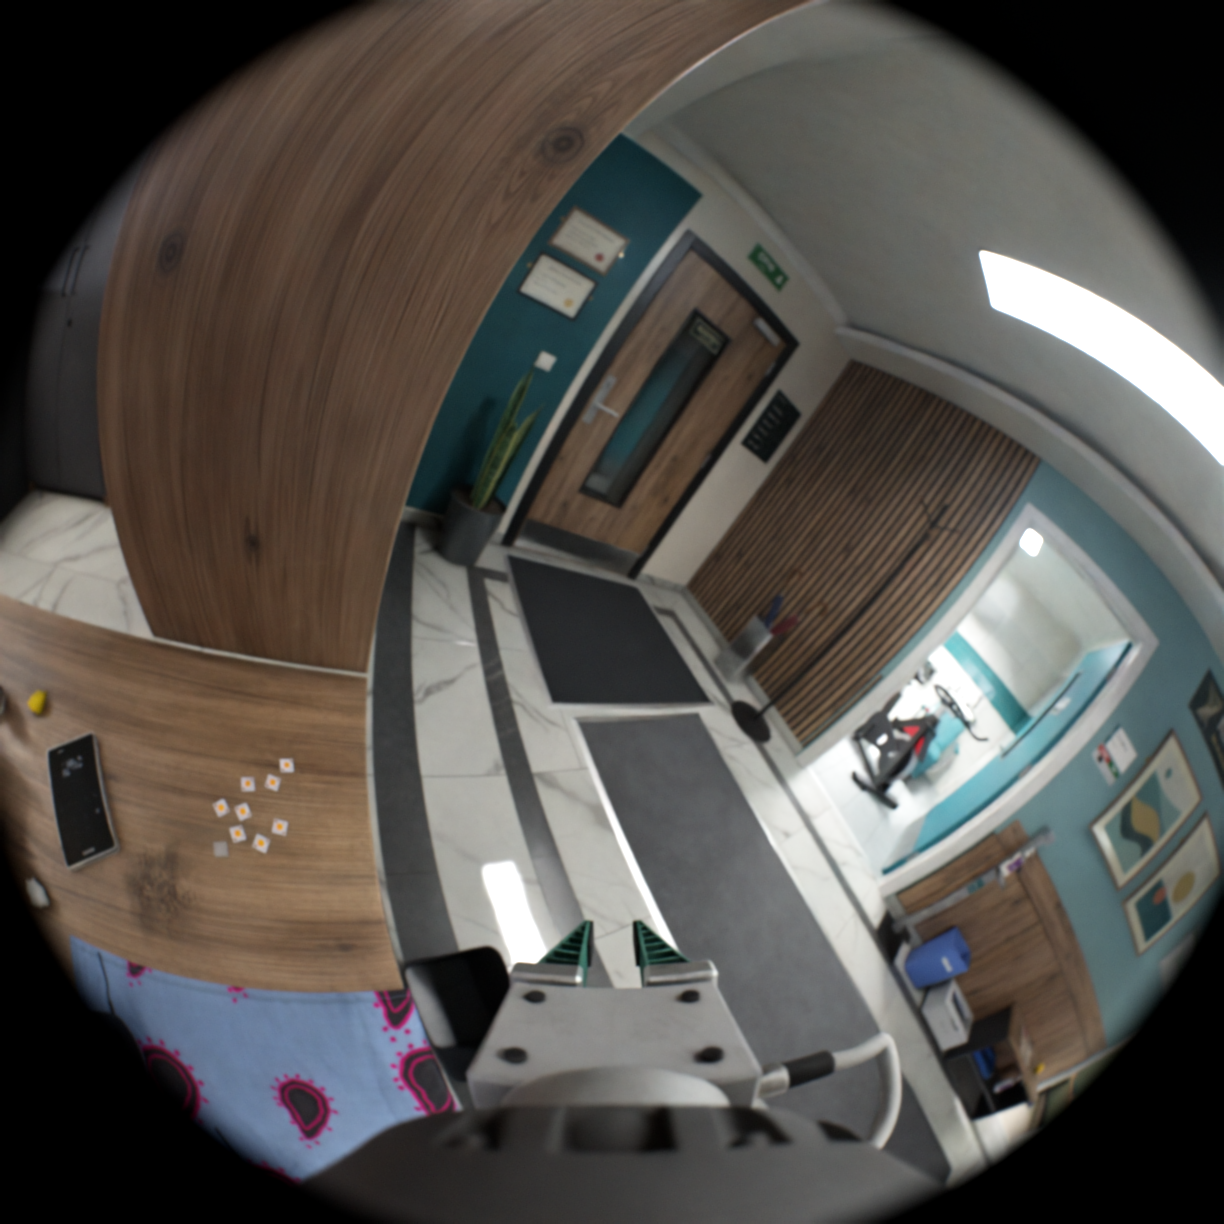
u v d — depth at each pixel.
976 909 1.022
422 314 0.156
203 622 0.233
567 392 1.788
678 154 0.940
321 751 0.288
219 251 0.057
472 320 0.171
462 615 1.629
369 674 1.130
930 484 1.736
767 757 2.059
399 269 0.129
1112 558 0.795
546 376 1.684
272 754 0.249
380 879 0.685
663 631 2.558
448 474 1.838
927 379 1.600
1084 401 0.618
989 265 0.545
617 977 0.766
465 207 0.114
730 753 1.909
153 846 0.100
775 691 2.446
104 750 0.099
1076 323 0.373
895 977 1.010
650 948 0.128
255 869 0.166
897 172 0.463
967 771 3.017
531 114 0.074
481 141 0.082
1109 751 0.687
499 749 1.227
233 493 0.175
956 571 1.597
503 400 1.688
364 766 0.309
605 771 1.399
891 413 1.936
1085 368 0.490
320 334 0.136
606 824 1.211
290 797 0.235
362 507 0.238
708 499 2.686
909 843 1.768
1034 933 0.651
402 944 0.583
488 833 0.968
